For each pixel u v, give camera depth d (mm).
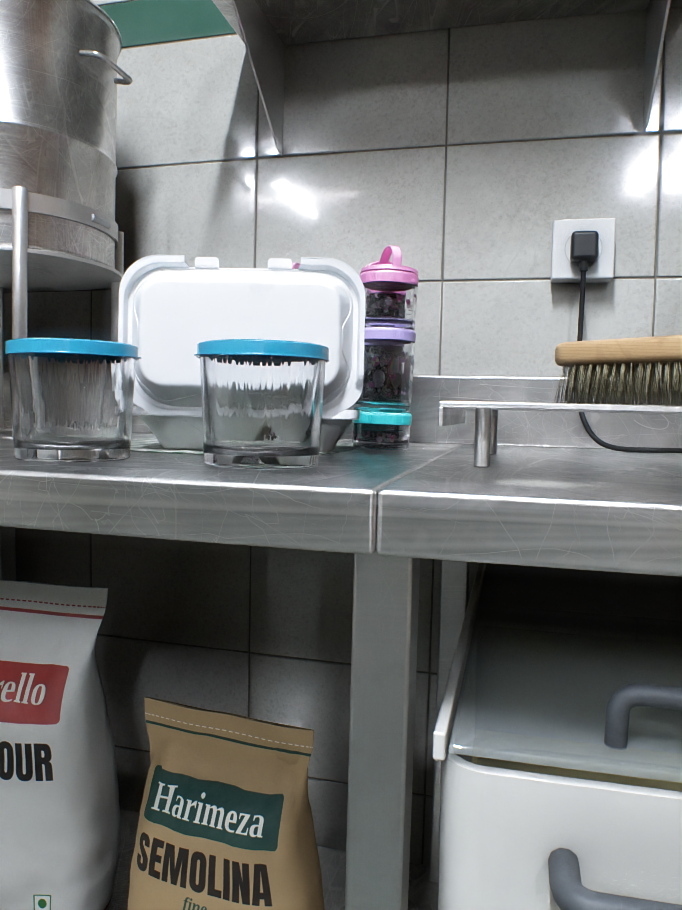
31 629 903
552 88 1006
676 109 967
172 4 1142
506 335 1043
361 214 1086
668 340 626
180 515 443
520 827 417
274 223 1122
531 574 931
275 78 1062
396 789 445
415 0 963
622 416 974
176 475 462
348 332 681
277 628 1161
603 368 691
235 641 1182
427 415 1041
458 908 435
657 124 974
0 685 867
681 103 965
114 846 917
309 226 1108
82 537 1243
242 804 738
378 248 1083
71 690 864
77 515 461
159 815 762
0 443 781
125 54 1169
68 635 893
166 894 745
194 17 1134
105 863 897
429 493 404
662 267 984
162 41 1151
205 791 757
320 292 665
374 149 1077
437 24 1023
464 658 578
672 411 534
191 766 777
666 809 395
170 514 444
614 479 507
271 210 1122
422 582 1097
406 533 408
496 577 910
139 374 677
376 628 442
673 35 962
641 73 975
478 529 397
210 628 1192
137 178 1176
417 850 1125
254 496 430
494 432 787
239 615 1177
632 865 402
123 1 1165
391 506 409
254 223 1131
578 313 1016
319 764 1157
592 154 998
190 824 744
